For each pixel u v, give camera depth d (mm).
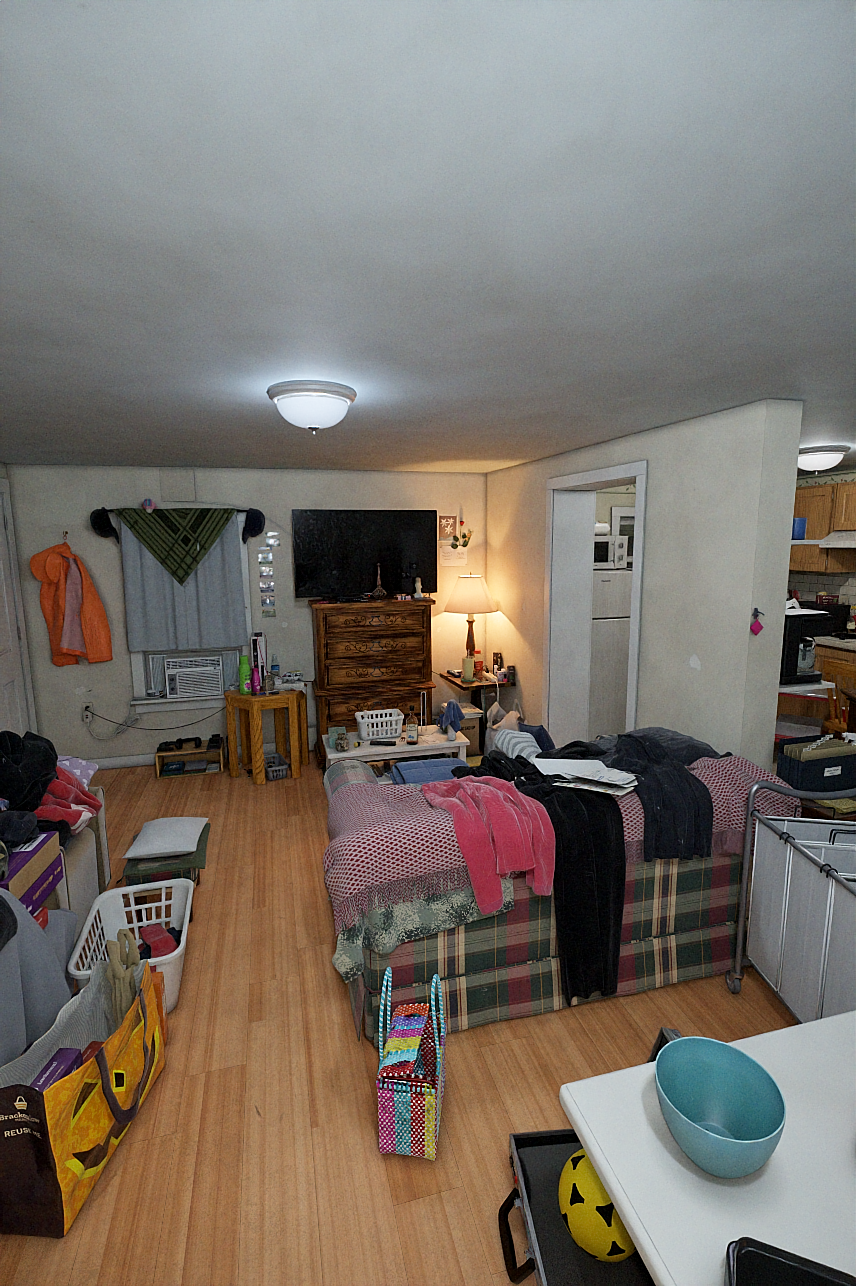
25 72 716
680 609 3000
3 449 3539
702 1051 1019
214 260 1203
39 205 999
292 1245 1475
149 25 654
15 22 647
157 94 755
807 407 2631
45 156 872
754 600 2596
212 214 1034
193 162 891
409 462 4250
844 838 2151
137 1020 1819
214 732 4796
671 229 1103
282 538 4702
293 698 4314
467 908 2064
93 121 801
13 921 1642
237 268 1239
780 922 2006
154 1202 1575
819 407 2634
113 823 3717
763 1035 1172
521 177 939
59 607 4297
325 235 1110
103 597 4447
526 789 2235
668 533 3047
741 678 2670
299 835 3539
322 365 1927
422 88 752
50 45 678
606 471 3470
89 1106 1601
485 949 2112
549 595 4162
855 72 734
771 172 934
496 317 1529
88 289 1334
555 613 4188
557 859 2085
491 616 5111
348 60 706
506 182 952
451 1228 1508
